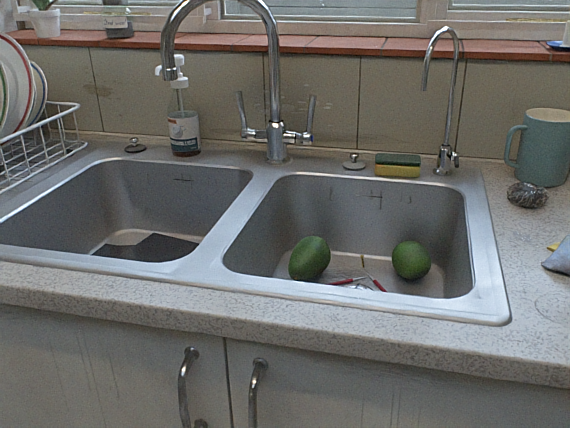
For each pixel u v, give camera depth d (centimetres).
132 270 69.6
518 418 60.3
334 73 104.9
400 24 111.7
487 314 60.8
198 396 71.1
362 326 59.4
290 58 105.7
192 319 62.6
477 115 102.1
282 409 68.5
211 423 72.9
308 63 105.3
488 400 60.2
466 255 76.6
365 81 104.2
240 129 114.9
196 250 74.5
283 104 110.1
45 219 93.4
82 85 119.2
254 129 105.1
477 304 62.5
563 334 57.9
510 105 99.9
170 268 70.3
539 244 75.6
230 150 111.8
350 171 100.8
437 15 110.0
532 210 85.5
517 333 58.1
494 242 75.5
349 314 61.4
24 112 101.4
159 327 67.2
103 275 69.4
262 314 61.6
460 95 101.2
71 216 100.1
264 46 105.0
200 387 70.3
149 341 68.7
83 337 71.3
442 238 97.9
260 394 68.2
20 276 69.3
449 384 60.5
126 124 121.0
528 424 60.3
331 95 107.0
